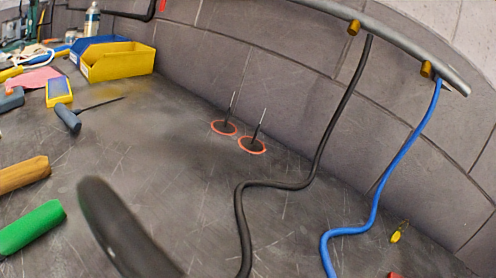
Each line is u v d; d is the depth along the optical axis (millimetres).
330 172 439
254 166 339
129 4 640
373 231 275
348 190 357
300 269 198
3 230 79
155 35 606
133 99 404
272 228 242
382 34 239
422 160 307
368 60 321
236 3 423
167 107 417
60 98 295
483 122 193
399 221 311
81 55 451
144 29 629
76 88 369
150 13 495
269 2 383
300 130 450
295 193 310
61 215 142
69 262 119
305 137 448
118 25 723
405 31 256
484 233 198
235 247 206
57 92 305
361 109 360
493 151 181
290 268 197
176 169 279
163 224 202
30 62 384
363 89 346
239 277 167
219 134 389
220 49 491
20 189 140
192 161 304
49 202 137
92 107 318
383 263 219
